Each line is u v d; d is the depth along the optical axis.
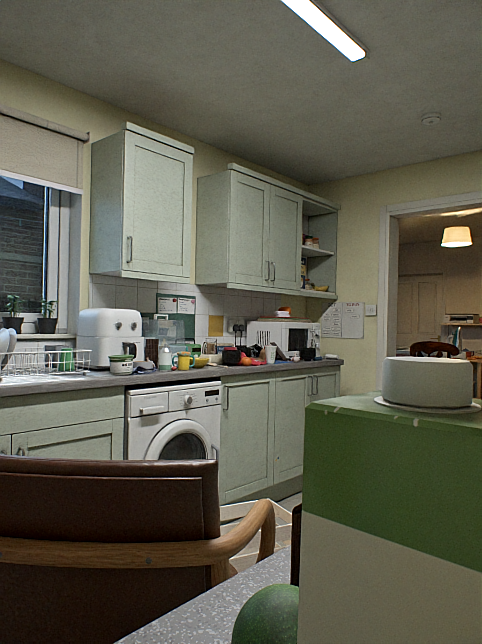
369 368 3.874
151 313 2.999
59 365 2.186
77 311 2.654
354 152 3.443
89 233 2.676
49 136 2.479
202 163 3.311
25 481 0.850
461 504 0.150
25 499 0.856
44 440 1.904
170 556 0.833
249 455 2.855
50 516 0.858
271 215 3.379
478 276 7.209
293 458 3.193
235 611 0.413
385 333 3.772
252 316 3.726
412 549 0.160
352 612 0.175
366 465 0.172
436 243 7.626
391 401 0.191
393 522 0.165
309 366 3.255
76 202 2.677
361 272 3.933
